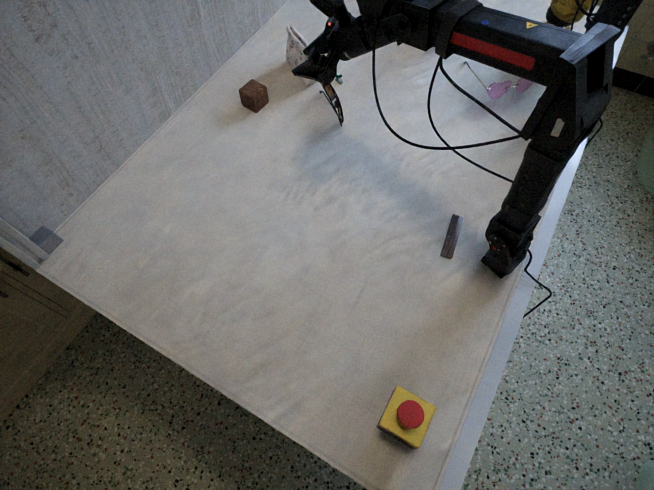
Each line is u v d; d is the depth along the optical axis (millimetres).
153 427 1426
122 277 828
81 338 1583
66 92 772
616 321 1572
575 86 456
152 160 973
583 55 446
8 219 782
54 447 1403
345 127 1010
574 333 1553
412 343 753
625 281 1649
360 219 883
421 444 674
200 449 1391
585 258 1701
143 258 848
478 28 517
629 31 1952
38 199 818
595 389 1456
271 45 1165
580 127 496
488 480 1330
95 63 797
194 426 1425
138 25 843
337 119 1024
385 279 815
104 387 1494
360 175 939
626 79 2120
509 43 498
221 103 1059
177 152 983
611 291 1630
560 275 1667
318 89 1076
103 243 867
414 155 964
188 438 1408
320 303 793
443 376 724
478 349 745
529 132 530
